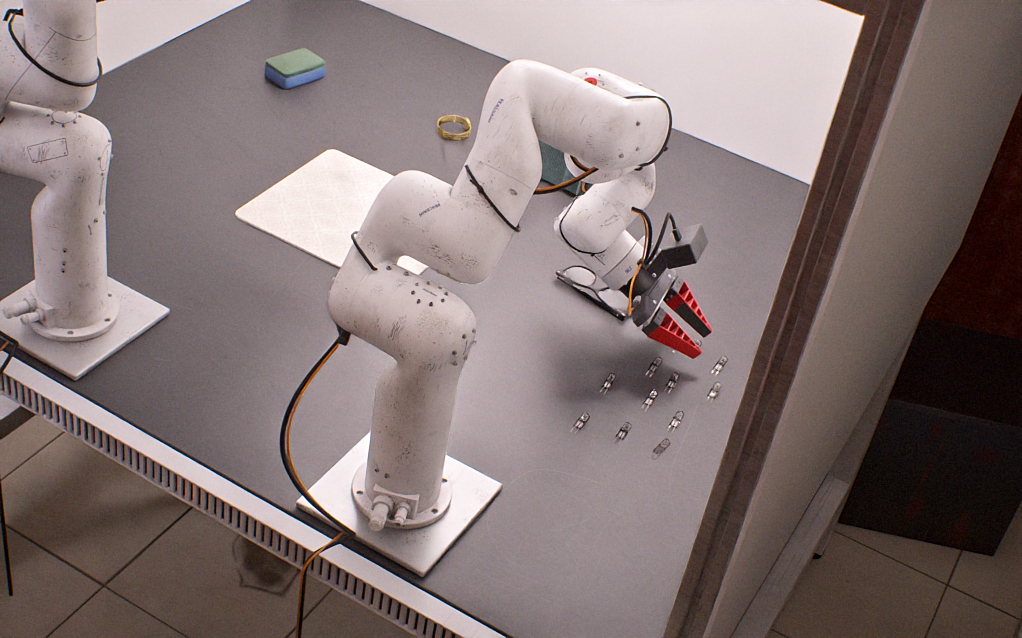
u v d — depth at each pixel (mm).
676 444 1935
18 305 1888
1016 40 1793
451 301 1581
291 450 1814
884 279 1540
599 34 2619
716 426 1978
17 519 2644
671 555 1768
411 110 2542
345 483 1768
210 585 2592
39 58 1668
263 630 2530
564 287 2185
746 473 1337
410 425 1639
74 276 1854
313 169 2334
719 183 2501
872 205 1199
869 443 2837
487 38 2749
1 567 2548
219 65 2568
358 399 1911
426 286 1592
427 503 1733
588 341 2087
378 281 1593
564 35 2658
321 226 2209
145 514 2704
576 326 2111
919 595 2842
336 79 2590
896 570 2889
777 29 2436
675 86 2590
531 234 2286
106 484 2750
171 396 1859
